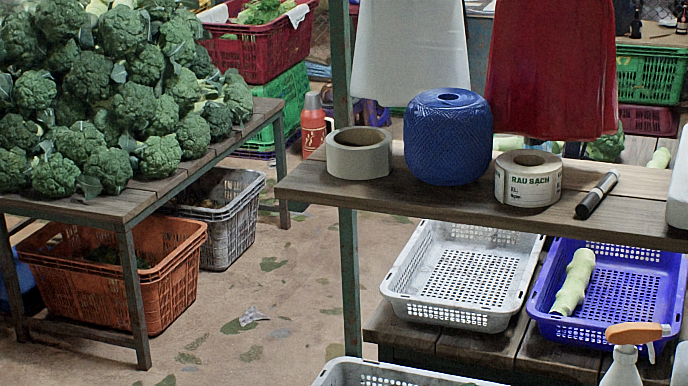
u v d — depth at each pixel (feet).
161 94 10.921
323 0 19.443
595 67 4.285
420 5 4.474
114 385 9.987
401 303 5.938
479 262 6.705
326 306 11.319
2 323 11.241
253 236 12.829
